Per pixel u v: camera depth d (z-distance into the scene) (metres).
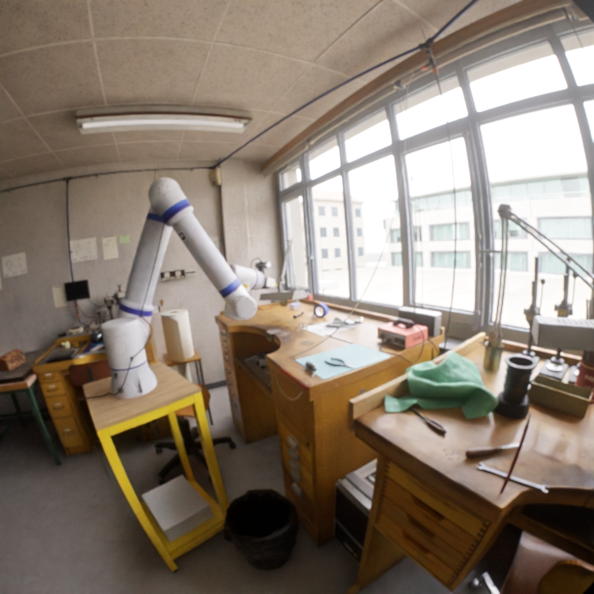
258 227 2.971
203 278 2.760
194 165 2.552
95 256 2.221
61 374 1.557
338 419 0.925
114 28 0.664
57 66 0.734
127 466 1.603
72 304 2.157
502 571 0.600
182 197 0.957
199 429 0.997
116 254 2.318
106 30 0.656
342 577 0.829
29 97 0.838
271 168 2.671
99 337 1.971
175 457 1.588
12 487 1.079
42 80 0.772
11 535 0.717
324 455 0.921
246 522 1.061
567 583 0.142
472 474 0.374
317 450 0.900
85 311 2.228
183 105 1.491
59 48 0.631
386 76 1.158
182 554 0.961
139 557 0.894
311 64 1.191
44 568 0.627
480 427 0.497
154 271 1.080
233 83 1.331
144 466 1.628
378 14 0.762
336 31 0.911
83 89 0.997
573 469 0.274
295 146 2.130
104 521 1.076
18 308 1.874
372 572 0.739
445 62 0.850
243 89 1.413
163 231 1.065
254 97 1.526
